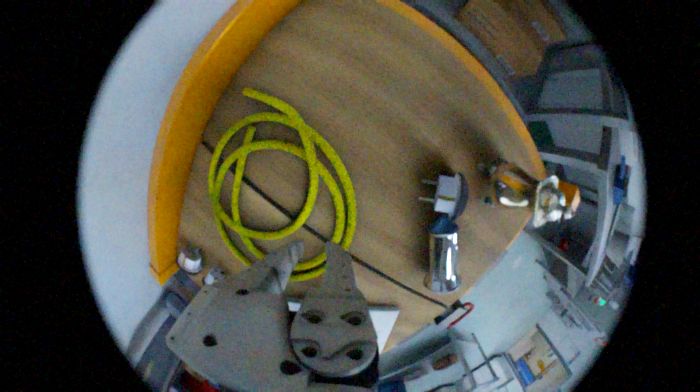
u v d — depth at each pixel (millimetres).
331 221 203
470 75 158
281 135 173
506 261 1272
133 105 55
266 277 68
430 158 187
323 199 195
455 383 2617
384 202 199
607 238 197
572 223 978
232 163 178
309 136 160
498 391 1481
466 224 213
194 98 117
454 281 185
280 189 190
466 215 209
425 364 1410
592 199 549
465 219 210
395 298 243
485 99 167
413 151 184
